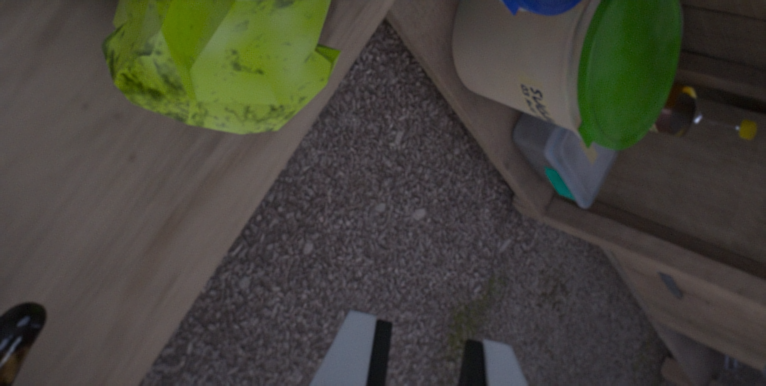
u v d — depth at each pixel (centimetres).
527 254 205.7
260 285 148.3
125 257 25.6
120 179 25.0
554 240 213.1
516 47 148.8
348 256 162.4
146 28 19.9
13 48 22.3
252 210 28.7
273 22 19.9
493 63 153.0
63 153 23.7
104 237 25.0
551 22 145.0
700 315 204.8
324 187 155.0
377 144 162.8
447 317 187.4
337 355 9.7
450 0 156.9
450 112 176.6
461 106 164.5
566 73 141.5
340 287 162.3
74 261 24.5
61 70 23.2
